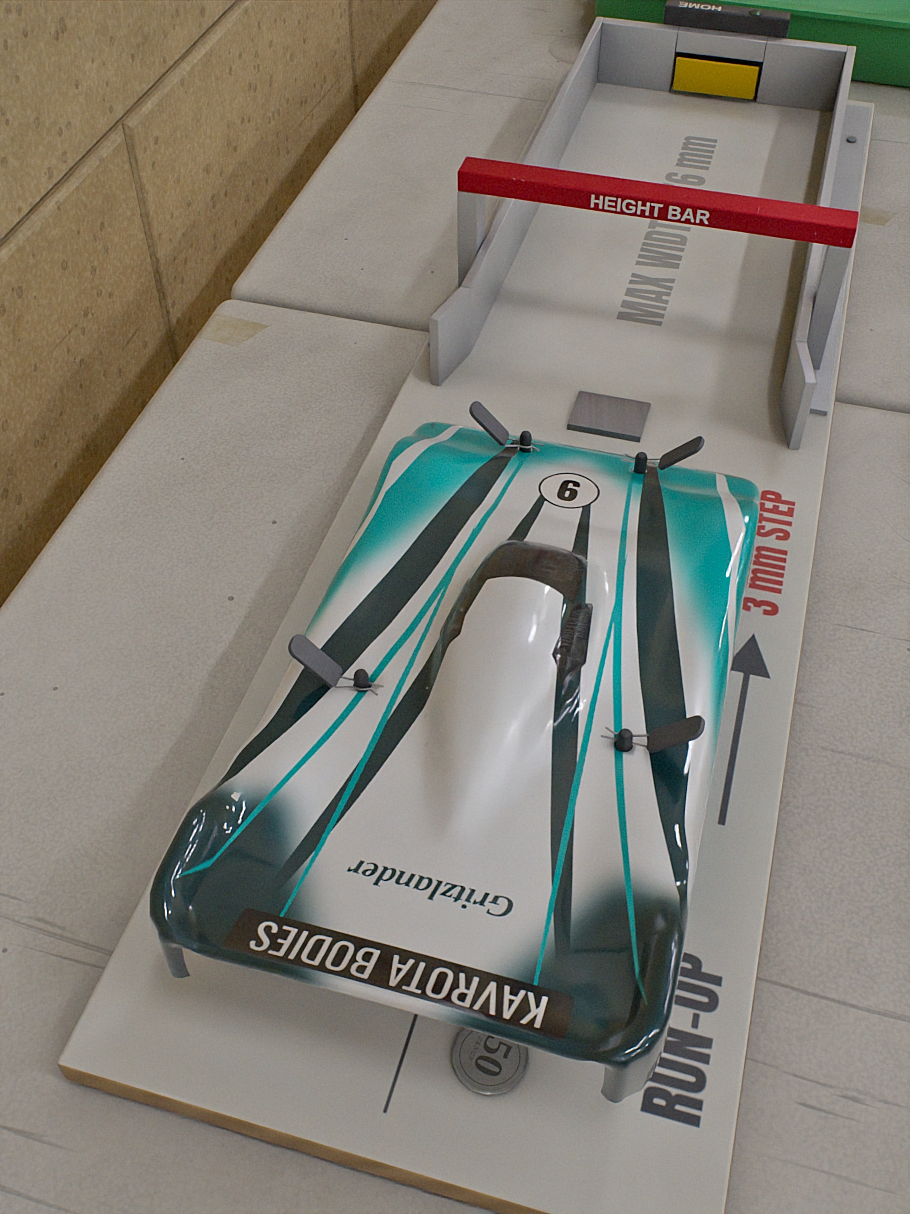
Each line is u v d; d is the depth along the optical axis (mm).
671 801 449
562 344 725
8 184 755
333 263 815
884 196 869
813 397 686
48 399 848
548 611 488
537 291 761
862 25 948
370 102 966
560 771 460
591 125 902
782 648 569
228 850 430
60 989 478
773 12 894
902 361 742
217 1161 436
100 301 887
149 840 523
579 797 452
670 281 768
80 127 818
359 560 535
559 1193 411
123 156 877
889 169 894
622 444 665
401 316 777
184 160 966
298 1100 432
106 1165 435
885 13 1060
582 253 789
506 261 762
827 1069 457
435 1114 428
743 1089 452
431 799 450
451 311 676
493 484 574
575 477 582
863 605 611
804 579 598
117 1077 438
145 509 658
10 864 515
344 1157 424
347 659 496
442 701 470
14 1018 471
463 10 1079
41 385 836
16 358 801
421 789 454
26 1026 469
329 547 613
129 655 591
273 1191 429
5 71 730
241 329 766
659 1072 438
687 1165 417
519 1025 379
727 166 862
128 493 667
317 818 443
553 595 494
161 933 397
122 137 871
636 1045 370
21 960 487
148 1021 451
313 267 812
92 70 818
